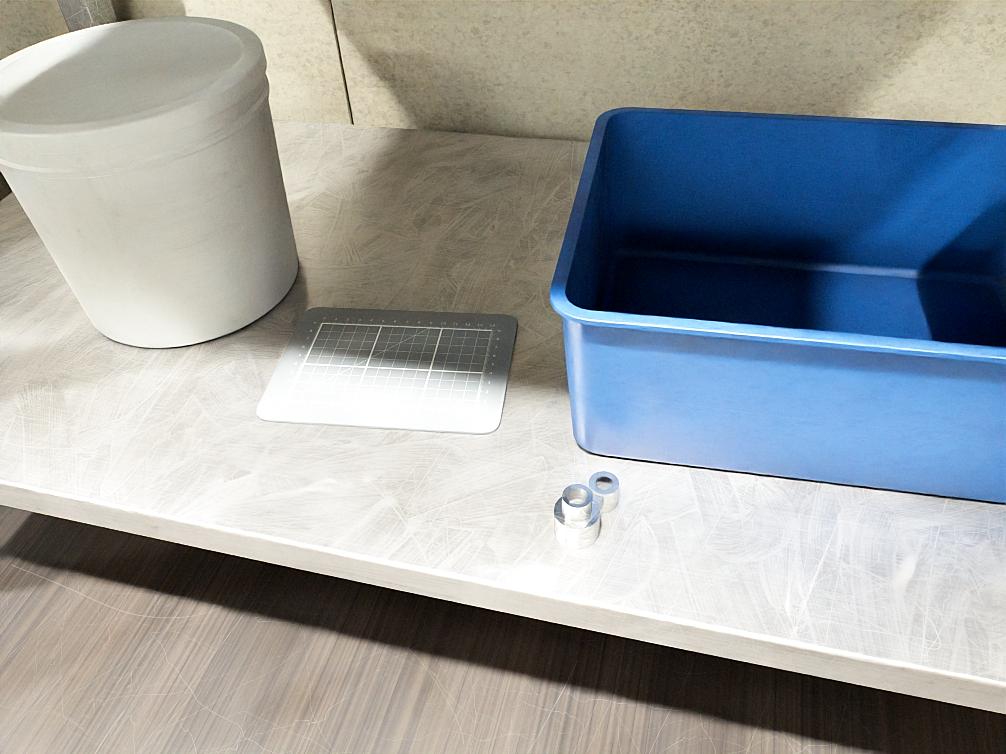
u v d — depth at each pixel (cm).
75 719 66.3
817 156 62.3
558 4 82.0
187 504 53.1
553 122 90.9
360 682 67.6
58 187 54.0
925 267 66.2
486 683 67.0
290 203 81.0
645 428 51.0
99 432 58.4
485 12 84.5
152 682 68.5
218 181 57.7
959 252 64.8
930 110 79.5
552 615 48.0
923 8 73.7
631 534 49.6
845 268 67.5
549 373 60.6
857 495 50.9
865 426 47.0
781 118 61.1
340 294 69.3
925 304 63.8
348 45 90.9
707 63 82.1
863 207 64.1
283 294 68.8
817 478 51.2
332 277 71.2
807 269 67.9
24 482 55.2
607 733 63.4
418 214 78.2
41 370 63.9
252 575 75.9
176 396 60.9
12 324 68.6
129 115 52.1
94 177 53.4
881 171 62.0
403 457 55.2
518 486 52.8
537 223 76.0
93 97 55.1
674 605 45.9
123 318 62.8
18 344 66.5
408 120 95.4
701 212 67.3
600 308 64.6
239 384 61.5
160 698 67.4
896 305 63.9
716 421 49.2
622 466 53.6
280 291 68.2
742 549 48.4
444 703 65.9
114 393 61.5
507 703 65.7
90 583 76.1
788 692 65.1
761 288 66.3
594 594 46.7
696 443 51.1
